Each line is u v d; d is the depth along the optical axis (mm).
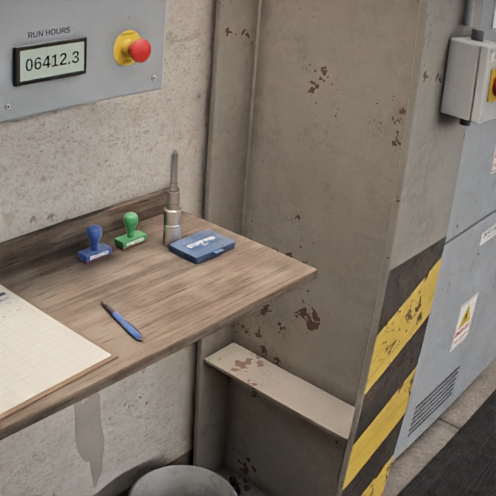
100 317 1149
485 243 1990
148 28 1125
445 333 1985
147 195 1502
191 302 1215
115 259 1337
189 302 1214
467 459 2235
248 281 1296
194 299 1225
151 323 1145
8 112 983
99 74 1086
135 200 1473
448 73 1243
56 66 1005
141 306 1191
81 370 1006
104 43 1069
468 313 2096
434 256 1509
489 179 1834
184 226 1493
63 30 1000
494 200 1927
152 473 1774
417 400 2014
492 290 2226
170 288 1253
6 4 907
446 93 1259
